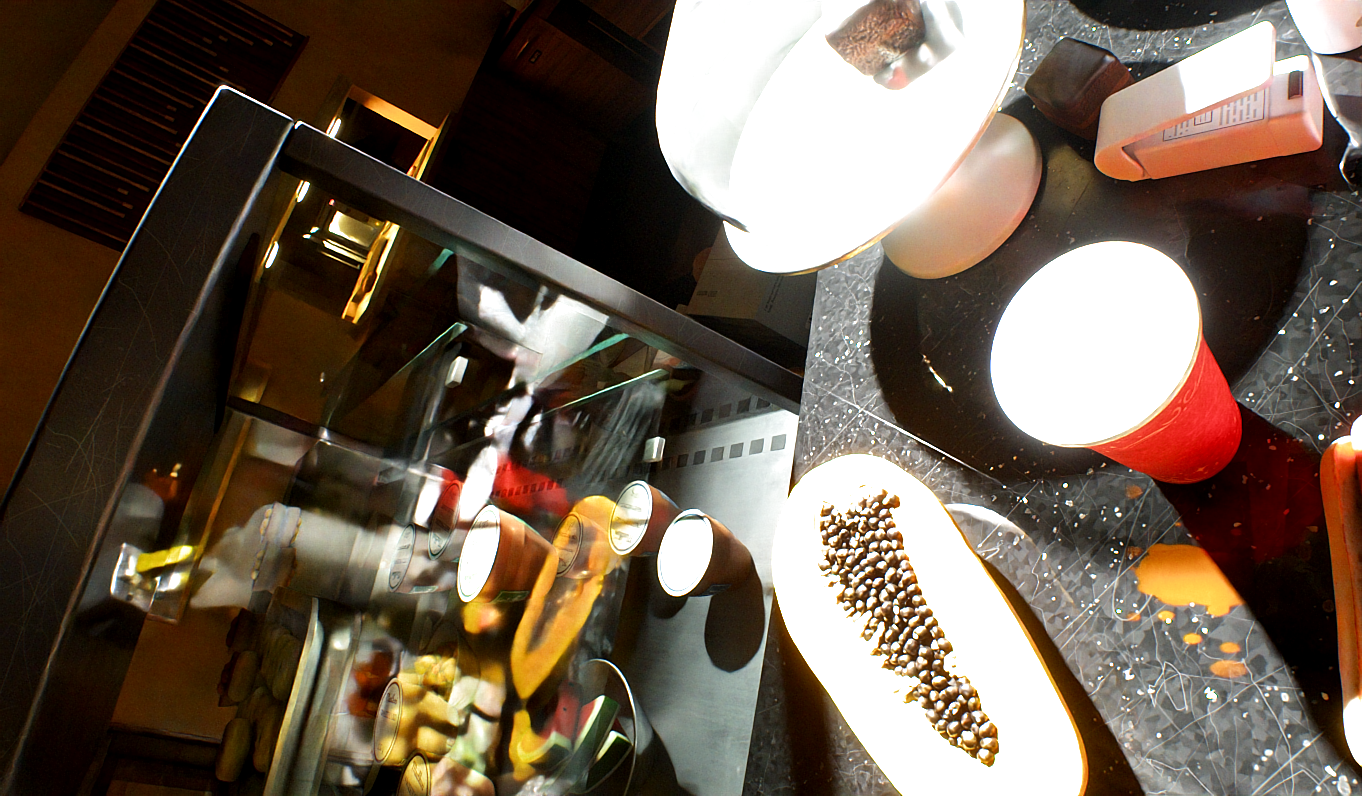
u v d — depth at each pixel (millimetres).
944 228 443
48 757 314
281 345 2688
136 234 303
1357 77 279
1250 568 256
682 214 2993
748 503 632
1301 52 304
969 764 278
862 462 375
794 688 426
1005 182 420
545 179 3619
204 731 2252
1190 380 215
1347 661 199
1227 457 270
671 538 602
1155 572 286
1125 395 307
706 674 590
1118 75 363
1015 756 265
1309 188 284
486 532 507
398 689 551
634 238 3320
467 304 3228
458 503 585
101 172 2336
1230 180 316
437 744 549
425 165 3019
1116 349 290
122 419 288
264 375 2627
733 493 654
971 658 294
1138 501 304
